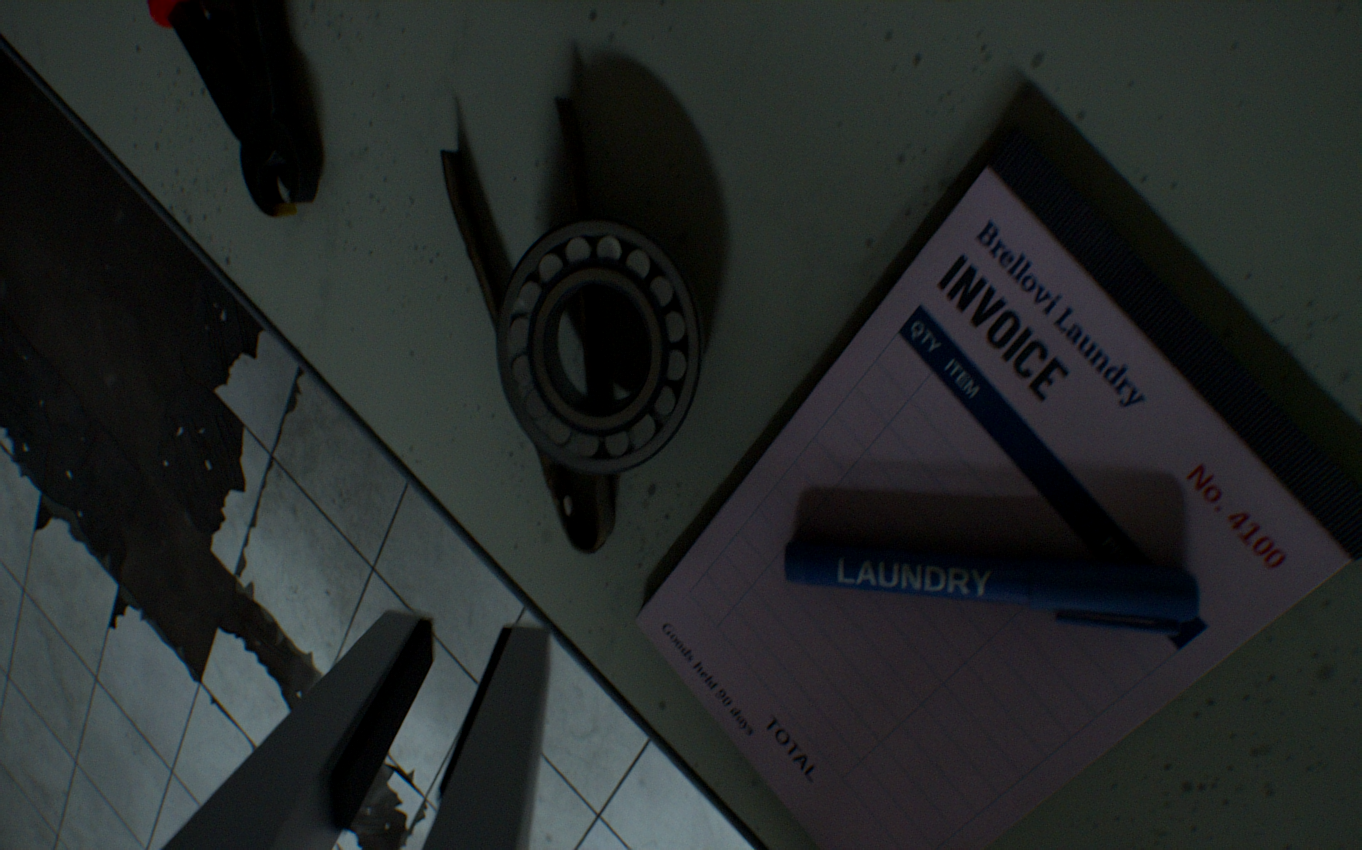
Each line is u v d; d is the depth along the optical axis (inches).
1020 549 10.38
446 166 12.40
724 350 11.73
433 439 14.23
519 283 11.04
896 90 10.07
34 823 97.17
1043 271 9.58
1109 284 9.29
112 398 73.65
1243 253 9.01
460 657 63.08
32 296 75.01
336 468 64.01
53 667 87.73
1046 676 10.60
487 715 3.76
